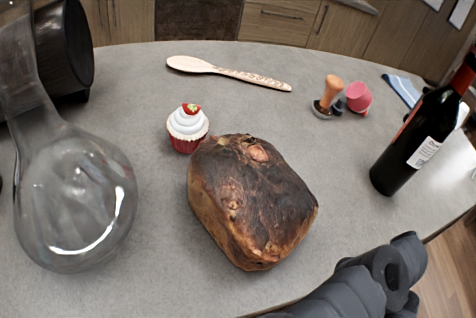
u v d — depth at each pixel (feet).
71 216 1.006
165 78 1.651
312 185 1.363
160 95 1.544
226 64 1.876
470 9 7.110
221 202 0.885
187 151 1.309
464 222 5.817
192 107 1.160
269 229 0.855
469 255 5.110
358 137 1.700
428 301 4.175
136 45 1.855
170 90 1.586
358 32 5.855
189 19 4.763
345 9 5.219
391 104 2.151
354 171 1.494
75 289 0.843
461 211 1.544
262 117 1.594
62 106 1.357
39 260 0.858
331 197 1.342
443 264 4.790
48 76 0.982
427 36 8.661
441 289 4.379
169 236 1.061
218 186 0.898
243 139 1.043
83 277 0.879
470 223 5.867
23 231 0.901
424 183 1.604
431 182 1.635
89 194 1.086
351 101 1.779
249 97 1.686
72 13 0.999
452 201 1.580
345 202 1.342
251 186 0.895
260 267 0.956
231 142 1.027
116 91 1.503
